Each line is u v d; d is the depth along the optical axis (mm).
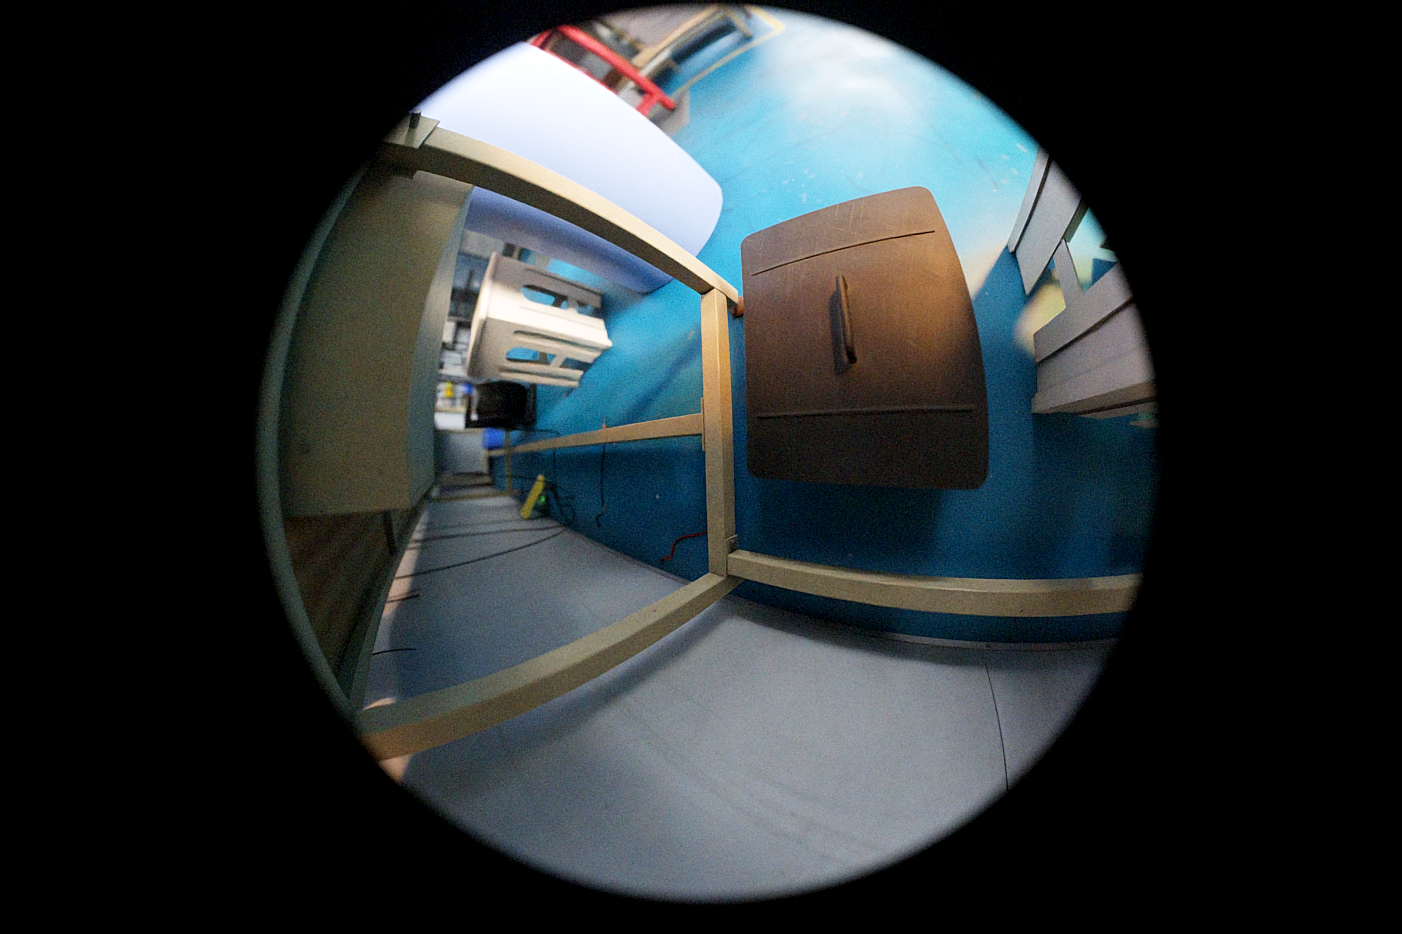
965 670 219
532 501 1266
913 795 89
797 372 323
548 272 730
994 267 233
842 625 412
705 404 460
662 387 699
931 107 181
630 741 204
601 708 250
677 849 80
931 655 276
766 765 171
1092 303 78
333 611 105
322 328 78
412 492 168
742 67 439
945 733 142
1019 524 242
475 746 137
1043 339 180
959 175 217
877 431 266
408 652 229
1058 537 195
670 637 424
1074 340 122
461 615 384
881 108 252
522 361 868
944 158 221
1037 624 194
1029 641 197
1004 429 261
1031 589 164
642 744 202
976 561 283
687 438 647
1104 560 129
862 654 327
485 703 136
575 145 269
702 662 357
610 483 871
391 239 110
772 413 347
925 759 123
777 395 341
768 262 336
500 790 98
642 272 623
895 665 283
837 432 295
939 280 203
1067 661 119
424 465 264
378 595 223
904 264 225
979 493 287
